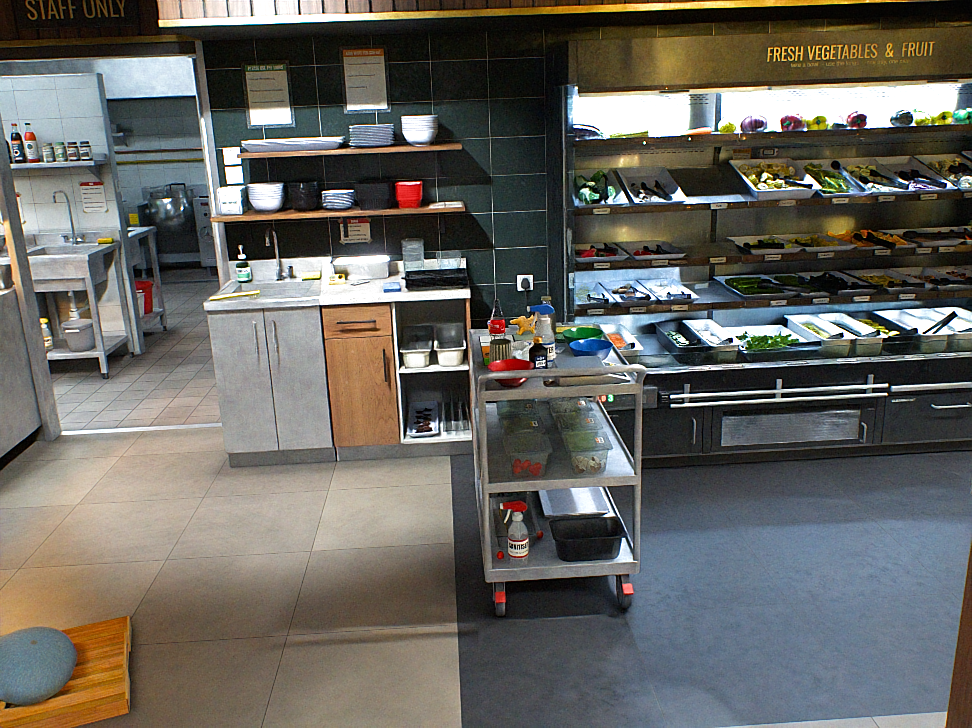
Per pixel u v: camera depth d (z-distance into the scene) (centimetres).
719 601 310.9
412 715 258.3
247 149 432.7
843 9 405.4
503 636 295.3
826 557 337.8
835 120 436.4
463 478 423.0
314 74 445.8
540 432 336.6
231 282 463.4
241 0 368.2
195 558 355.8
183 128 1019.0
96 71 892.1
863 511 373.9
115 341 632.8
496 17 381.3
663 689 265.5
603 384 281.7
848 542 348.5
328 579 335.8
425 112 454.2
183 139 1022.5
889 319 453.3
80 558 359.4
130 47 437.4
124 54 438.2
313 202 445.2
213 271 1025.3
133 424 516.5
